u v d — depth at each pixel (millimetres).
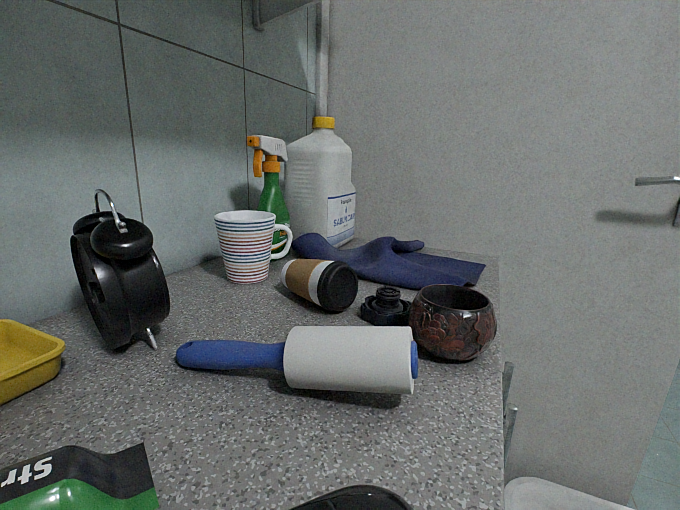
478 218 879
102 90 434
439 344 334
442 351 337
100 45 424
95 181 442
